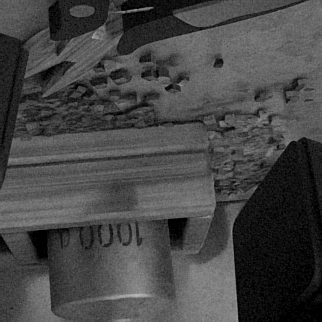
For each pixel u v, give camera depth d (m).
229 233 0.457
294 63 0.293
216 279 0.449
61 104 0.305
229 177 0.411
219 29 0.263
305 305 0.160
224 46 0.275
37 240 0.378
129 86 0.298
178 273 0.450
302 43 0.279
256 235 0.185
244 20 0.259
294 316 0.163
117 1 0.241
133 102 0.304
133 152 0.331
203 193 0.326
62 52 0.248
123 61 0.279
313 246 0.160
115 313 0.336
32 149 0.329
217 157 0.375
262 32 0.268
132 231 0.338
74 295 0.333
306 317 0.158
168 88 0.298
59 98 0.295
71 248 0.338
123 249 0.334
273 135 0.357
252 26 0.264
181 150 0.332
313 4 0.254
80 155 0.330
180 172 0.328
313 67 0.298
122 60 0.278
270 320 0.167
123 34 0.241
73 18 0.229
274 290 0.169
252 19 0.259
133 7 0.238
